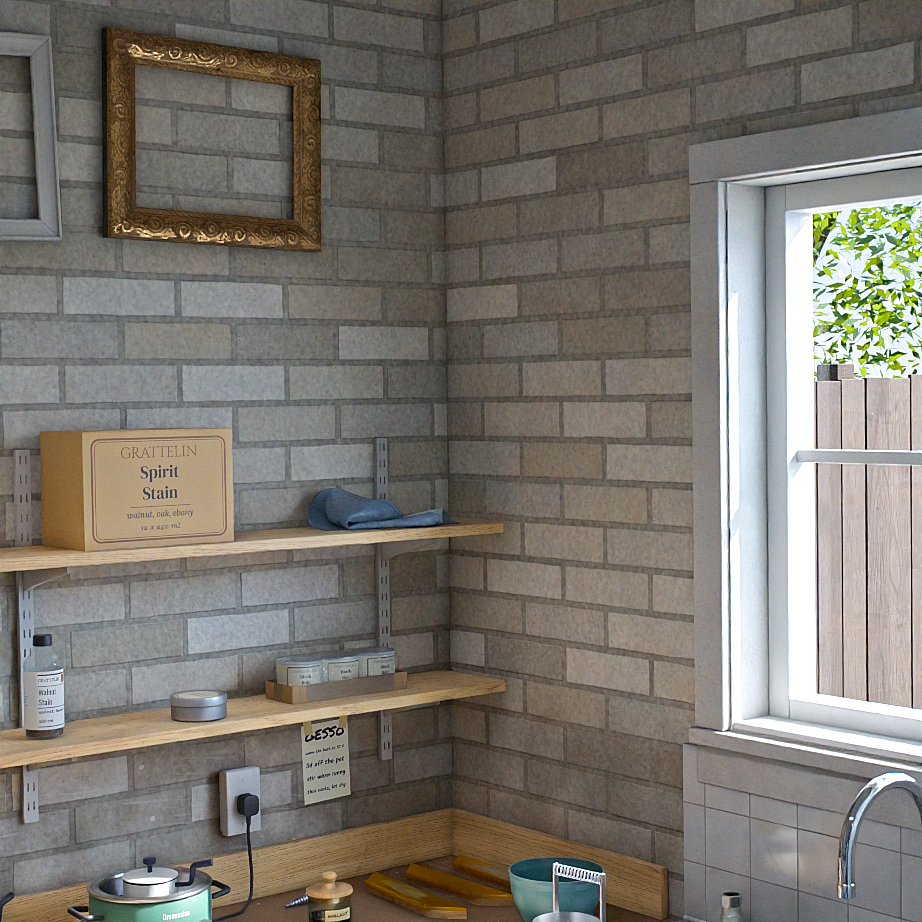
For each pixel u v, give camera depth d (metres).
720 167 2.834
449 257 3.424
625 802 3.089
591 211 3.104
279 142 3.189
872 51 2.615
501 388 3.314
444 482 3.447
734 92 2.832
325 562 3.272
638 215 3.012
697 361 2.892
